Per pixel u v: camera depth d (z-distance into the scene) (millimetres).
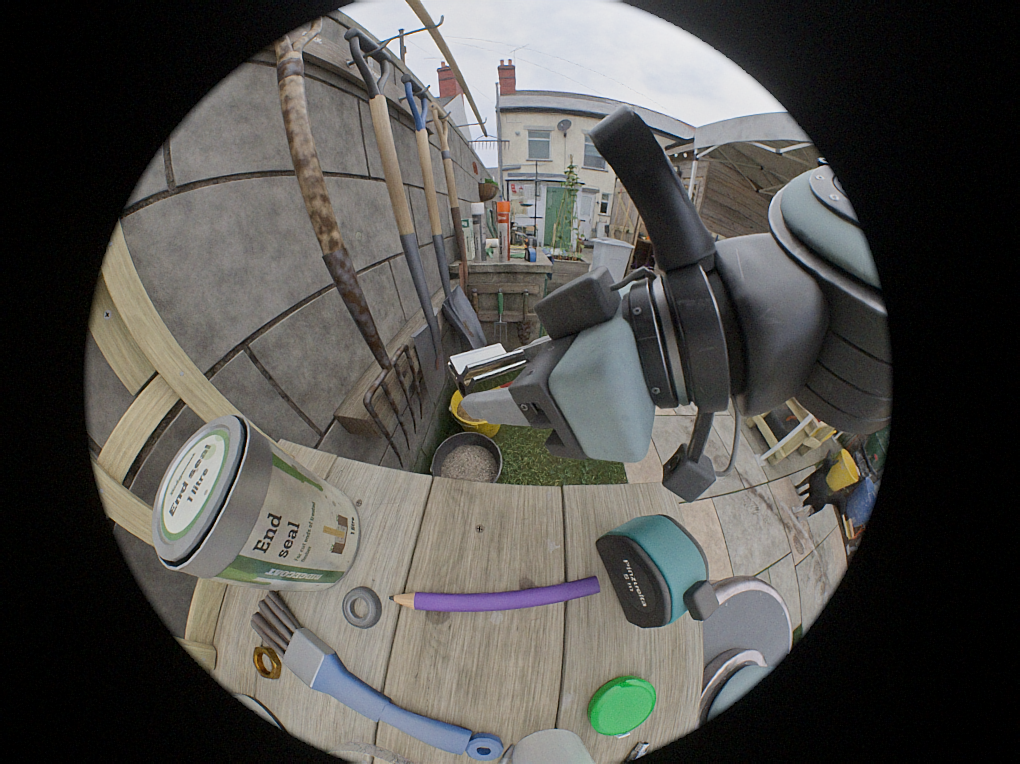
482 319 1154
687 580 61
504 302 1121
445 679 65
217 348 146
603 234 6628
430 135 546
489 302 1131
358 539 136
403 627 92
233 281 152
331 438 360
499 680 65
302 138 109
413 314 693
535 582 118
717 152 720
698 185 1178
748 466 745
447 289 737
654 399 71
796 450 678
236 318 167
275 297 222
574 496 165
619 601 97
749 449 820
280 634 59
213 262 118
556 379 69
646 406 67
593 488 169
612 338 65
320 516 105
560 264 2445
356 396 398
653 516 105
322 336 329
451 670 71
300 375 287
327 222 194
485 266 976
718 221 1292
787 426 670
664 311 58
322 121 166
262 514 64
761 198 844
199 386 95
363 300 288
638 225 2588
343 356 390
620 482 855
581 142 4522
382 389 411
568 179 1800
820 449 569
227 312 153
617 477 877
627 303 74
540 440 1069
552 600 103
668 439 990
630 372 58
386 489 175
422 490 176
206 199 75
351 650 71
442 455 847
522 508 162
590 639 81
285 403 258
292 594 92
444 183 788
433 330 580
